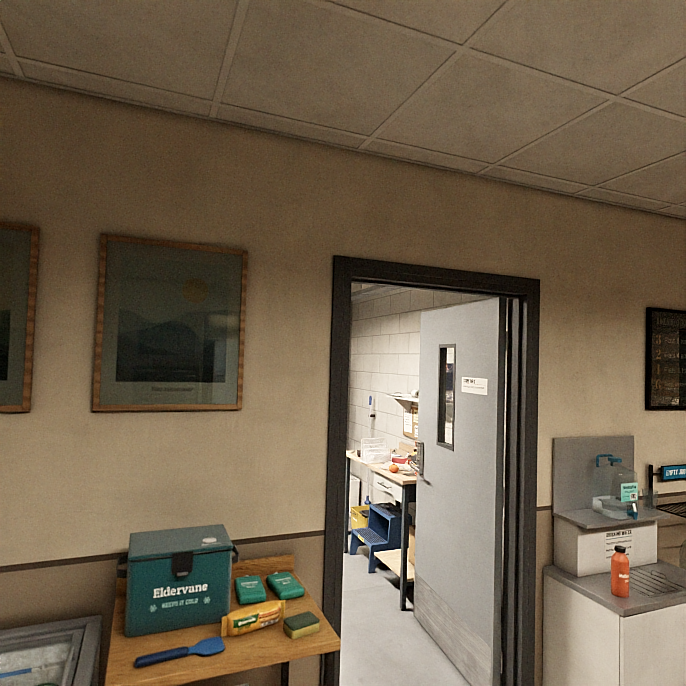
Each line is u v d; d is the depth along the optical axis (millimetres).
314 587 1928
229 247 1829
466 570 2666
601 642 2059
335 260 1977
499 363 2458
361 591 3612
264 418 1866
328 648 1397
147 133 1728
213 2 1217
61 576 1601
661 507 2607
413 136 1895
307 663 1911
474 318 2684
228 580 1498
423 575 3162
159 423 1723
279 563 1840
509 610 2362
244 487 1832
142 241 1693
